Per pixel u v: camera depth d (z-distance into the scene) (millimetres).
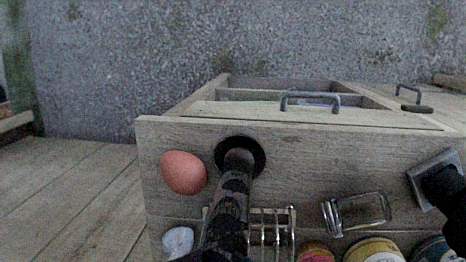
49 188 867
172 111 480
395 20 1036
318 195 388
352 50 1095
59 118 1329
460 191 285
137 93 1243
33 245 596
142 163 397
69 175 969
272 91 743
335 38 1086
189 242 399
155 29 1139
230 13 1091
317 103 742
